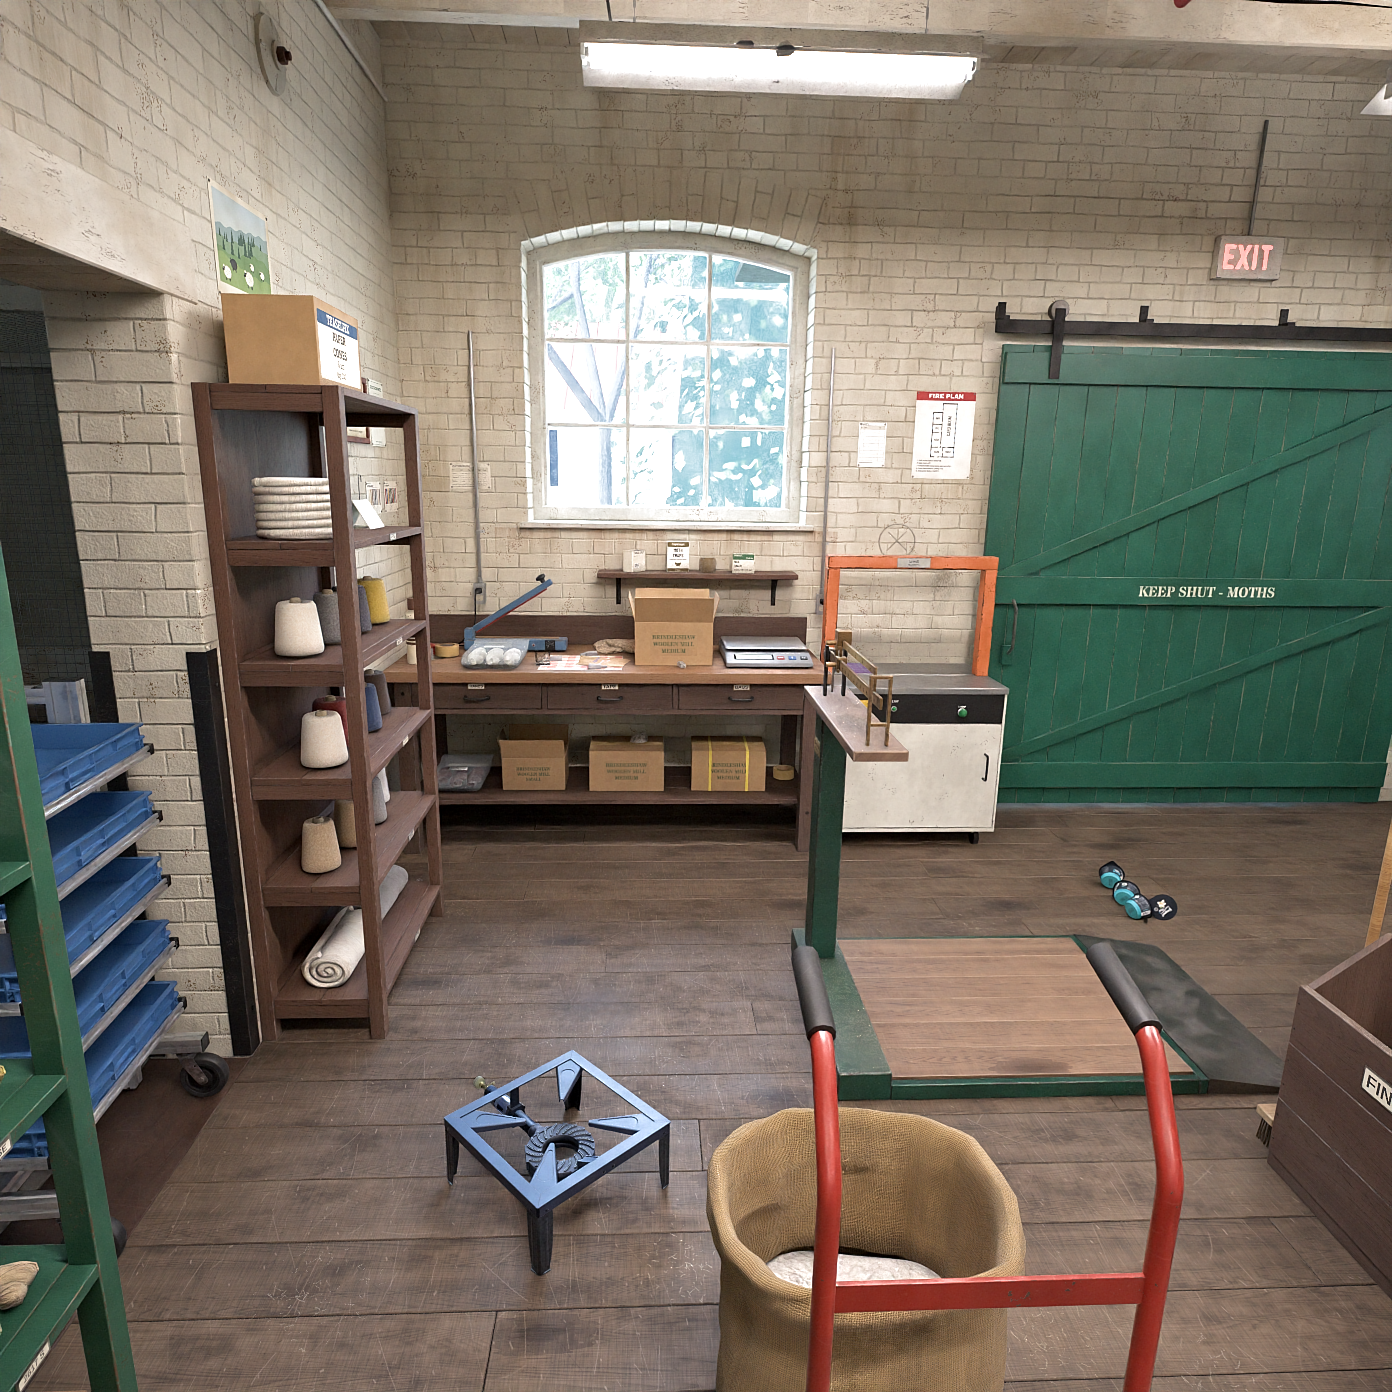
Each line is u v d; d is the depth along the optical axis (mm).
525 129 4148
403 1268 2028
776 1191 1639
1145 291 4441
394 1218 2164
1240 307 4480
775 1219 1676
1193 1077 2645
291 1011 2818
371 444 3936
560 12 3353
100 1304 1400
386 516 4167
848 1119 1659
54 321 2246
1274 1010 3079
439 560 4586
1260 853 4395
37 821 1241
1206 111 4264
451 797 4295
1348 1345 1880
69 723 2310
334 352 2562
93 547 2377
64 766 1980
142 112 2142
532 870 4083
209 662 2467
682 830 4571
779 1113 1646
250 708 2710
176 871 2601
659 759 4388
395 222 4213
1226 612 4768
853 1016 2850
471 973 3232
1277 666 4852
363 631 3024
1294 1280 2033
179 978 2678
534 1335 1875
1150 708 4874
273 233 2895
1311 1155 2219
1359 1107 2071
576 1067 2446
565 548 4602
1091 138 4269
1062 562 4664
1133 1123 2524
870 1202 1696
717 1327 1899
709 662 4215
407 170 4165
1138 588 4689
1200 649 4809
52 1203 1954
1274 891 3984
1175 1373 1816
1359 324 4526
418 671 3399
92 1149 1367
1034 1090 2617
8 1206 1946
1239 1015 3047
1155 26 3457
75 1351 1826
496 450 4474
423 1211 2186
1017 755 4877
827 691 3073
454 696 4070
